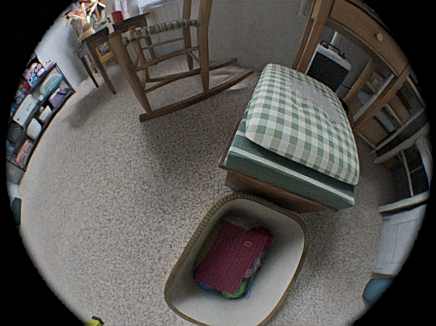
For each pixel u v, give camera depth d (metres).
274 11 0.369
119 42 0.190
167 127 0.528
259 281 0.234
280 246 0.268
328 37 0.334
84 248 0.255
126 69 0.275
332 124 0.162
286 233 0.265
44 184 0.339
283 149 0.153
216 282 0.215
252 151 0.169
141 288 0.233
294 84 0.210
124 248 0.296
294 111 0.170
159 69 0.839
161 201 0.387
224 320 0.128
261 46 0.629
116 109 0.618
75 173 0.409
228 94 0.640
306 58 0.289
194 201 0.393
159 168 0.447
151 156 0.469
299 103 0.191
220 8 0.459
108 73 1.004
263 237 0.270
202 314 0.136
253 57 0.730
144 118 0.484
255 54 0.702
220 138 0.507
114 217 0.347
